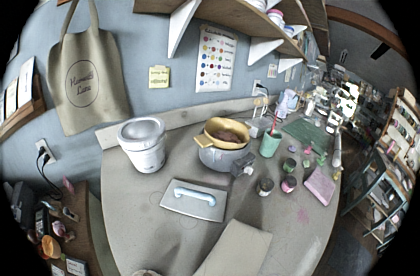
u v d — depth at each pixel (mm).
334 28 761
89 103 245
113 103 290
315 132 600
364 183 528
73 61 146
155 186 276
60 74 134
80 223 168
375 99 1215
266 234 152
